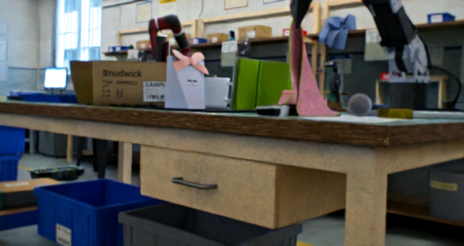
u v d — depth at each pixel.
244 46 4.092
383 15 1.174
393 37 1.199
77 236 1.737
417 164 0.899
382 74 3.421
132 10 5.763
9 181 2.885
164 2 5.337
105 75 1.389
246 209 0.930
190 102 1.239
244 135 0.947
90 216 1.664
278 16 4.236
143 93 1.401
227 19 4.669
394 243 2.623
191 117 0.997
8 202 2.399
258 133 0.871
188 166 1.047
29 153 6.140
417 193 3.389
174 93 1.226
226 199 0.967
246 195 0.930
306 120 0.799
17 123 1.684
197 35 4.968
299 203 0.946
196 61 1.291
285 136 0.829
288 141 0.873
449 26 3.072
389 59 1.238
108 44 6.127
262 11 4.318
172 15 3.482
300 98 0.953
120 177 2.418
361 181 0.767
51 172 4.080
